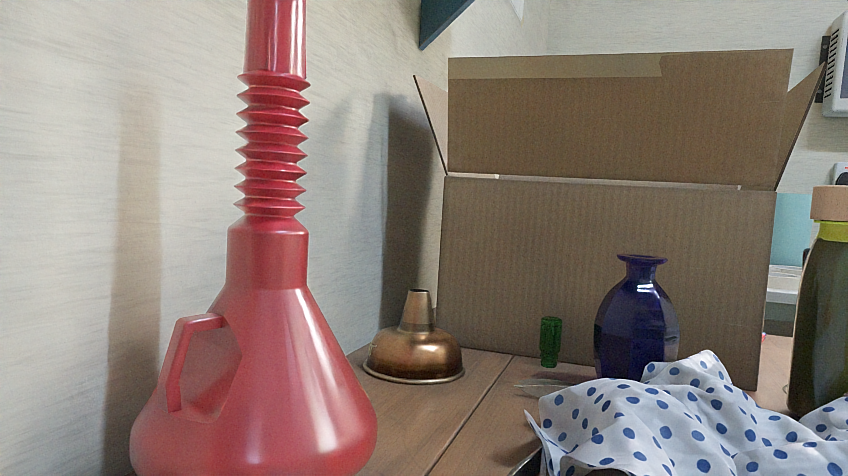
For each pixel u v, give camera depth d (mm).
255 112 310
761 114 562
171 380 296
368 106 661
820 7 1691
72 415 330
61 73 307
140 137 358
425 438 426
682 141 590
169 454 284
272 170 313
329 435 301
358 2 618
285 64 314
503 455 406
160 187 376
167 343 394
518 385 531
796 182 1729
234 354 304
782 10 1718
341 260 627
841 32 1593
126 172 350
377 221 711
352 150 631
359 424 320
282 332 309
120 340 356
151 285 376
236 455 280
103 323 344
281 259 317
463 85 653
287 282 320
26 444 306
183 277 403
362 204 666
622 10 1846
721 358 594
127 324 360
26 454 306
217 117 422
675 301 605
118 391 358
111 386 353
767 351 765
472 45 1055
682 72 577
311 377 308
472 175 787
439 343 559
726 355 593
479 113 654
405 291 825
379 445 410
